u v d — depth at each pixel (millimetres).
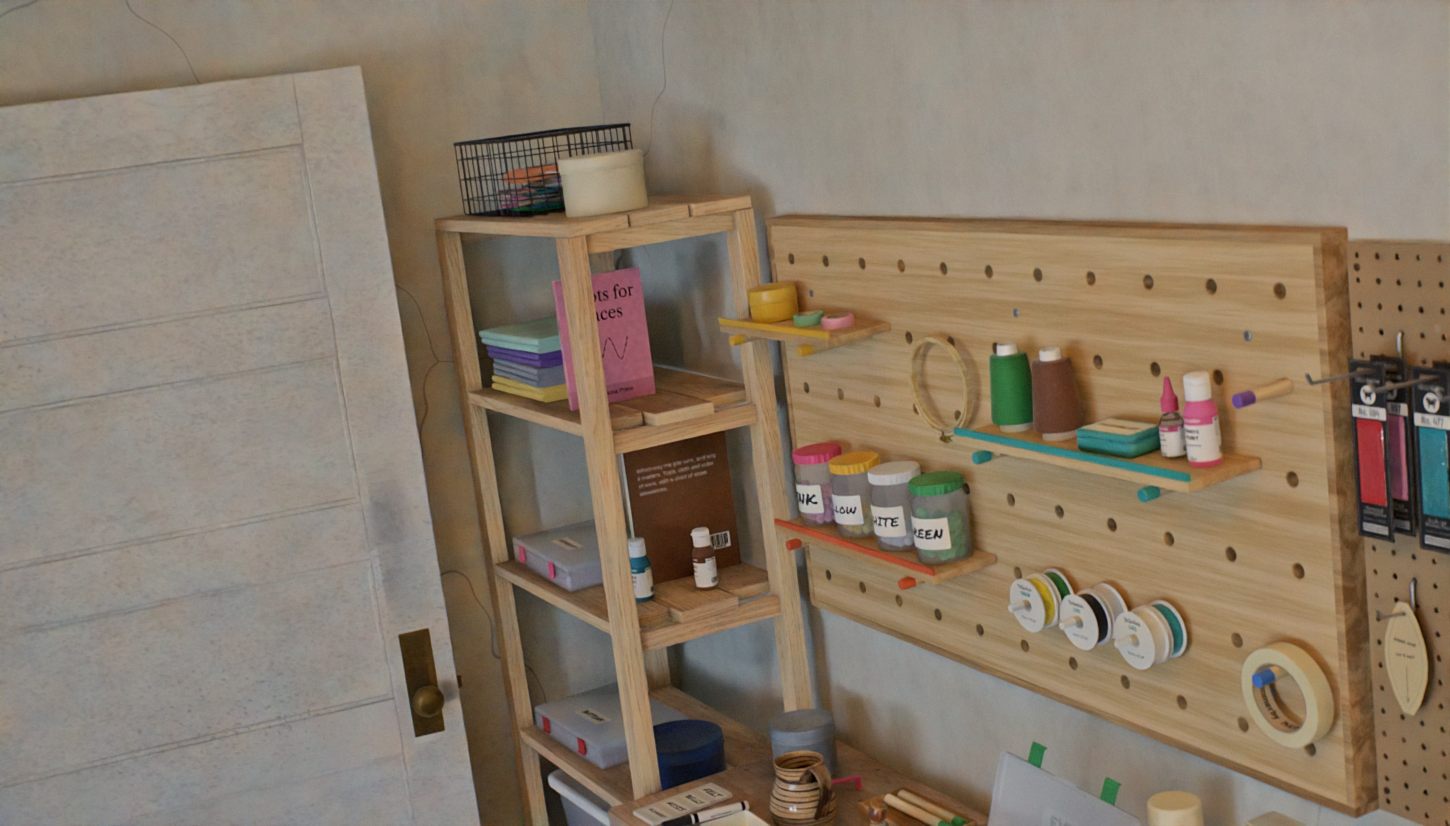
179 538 2912
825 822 2567
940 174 2415
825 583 2844
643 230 2708
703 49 2940
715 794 2736
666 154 3135
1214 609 2038
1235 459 1930
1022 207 2271
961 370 2340
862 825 2579
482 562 3311
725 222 2773
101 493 2870
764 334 2636
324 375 2972
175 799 2963
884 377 2569
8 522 2825
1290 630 1935
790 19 2680
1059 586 2244
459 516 3280
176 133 2831
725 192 2969
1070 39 2126
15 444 2814
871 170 2564
